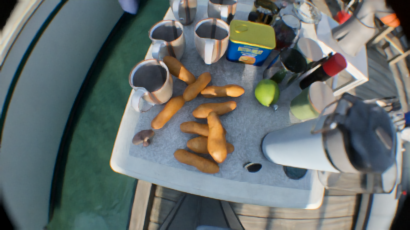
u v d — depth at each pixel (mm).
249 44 305
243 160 321
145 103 361
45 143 943
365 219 575
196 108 328
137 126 346
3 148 450
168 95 297
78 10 816
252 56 345
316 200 289
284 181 305
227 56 374
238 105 355
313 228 738
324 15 671
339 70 233
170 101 316
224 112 325
